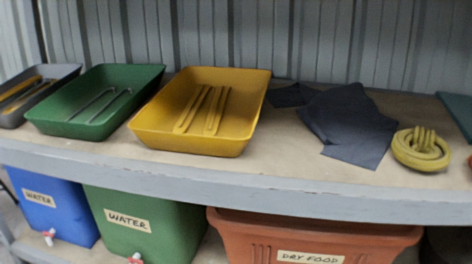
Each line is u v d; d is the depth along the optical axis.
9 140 0.686
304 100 0.831
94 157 0.630
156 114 0.720
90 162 0.615
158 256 0.884
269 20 0.986
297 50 1.041
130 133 0.712
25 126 0.747
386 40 0.936
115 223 0.864
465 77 0.922
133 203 0.794
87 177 0.637
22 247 0.944
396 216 0.530
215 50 1.073
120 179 0.616
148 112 0.693
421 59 0.936
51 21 1.129
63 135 0.684
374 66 0.985
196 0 0.998
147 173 0.592
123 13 1.076
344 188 0.544
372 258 0.718
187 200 0.605
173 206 0.783
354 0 0.909
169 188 0.599
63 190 0.852
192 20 1.034
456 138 0.673
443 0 0.826
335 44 0.982
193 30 1.050
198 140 0.595
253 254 0.780
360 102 0.784
